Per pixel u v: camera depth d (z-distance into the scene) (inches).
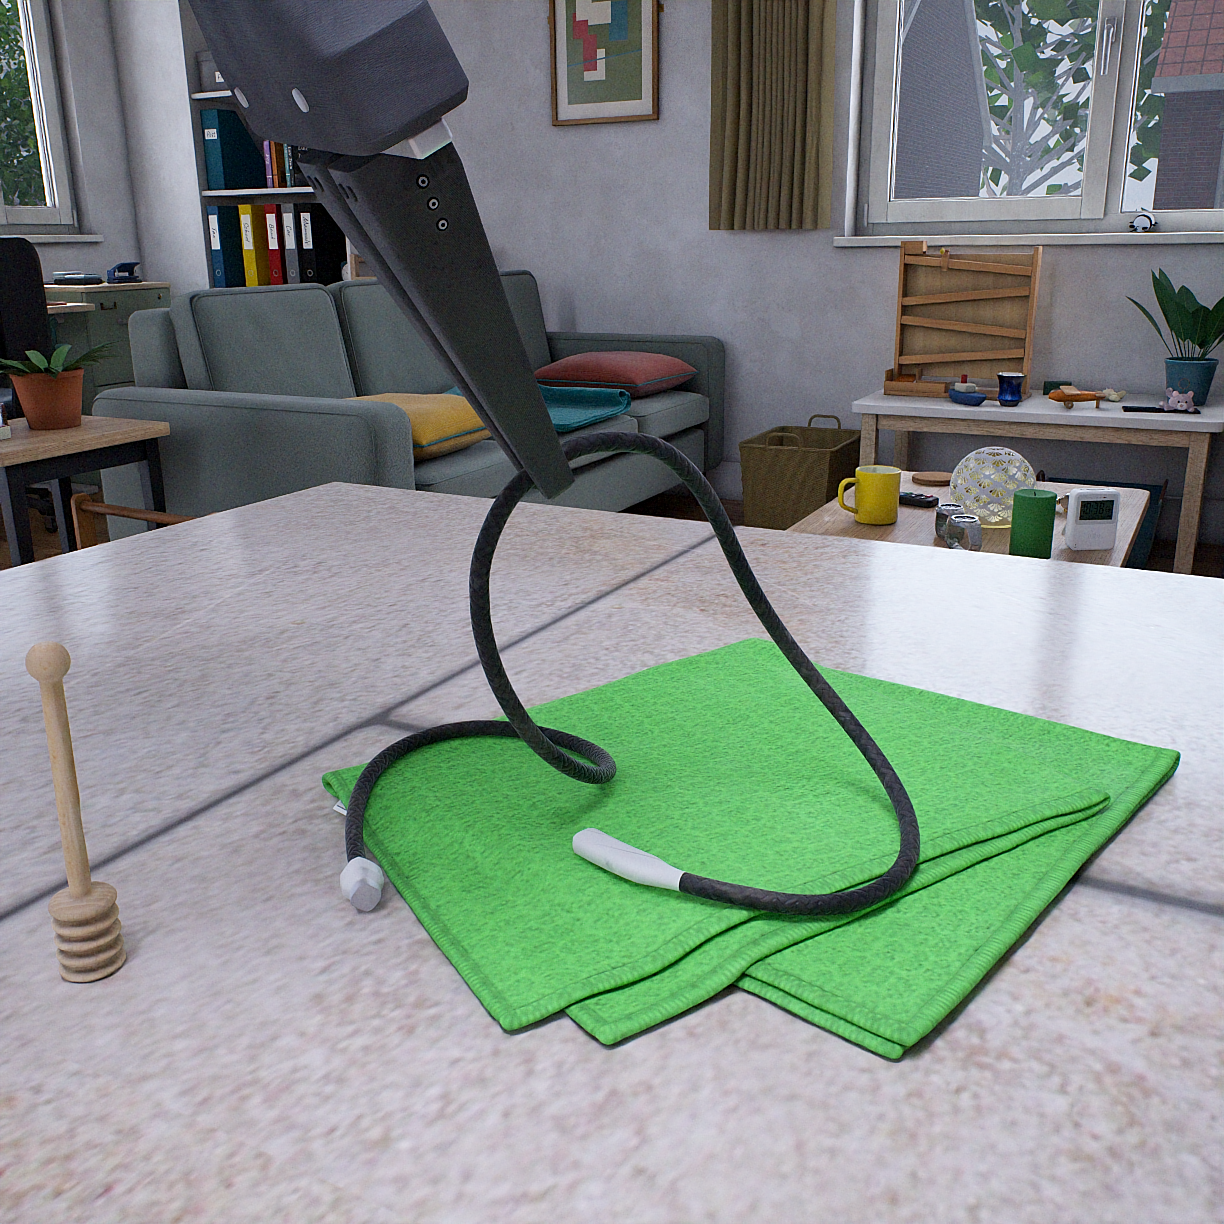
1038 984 14.54
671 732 21.02
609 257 172.30
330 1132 12.31
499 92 173.36
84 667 25.86
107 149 205.75
